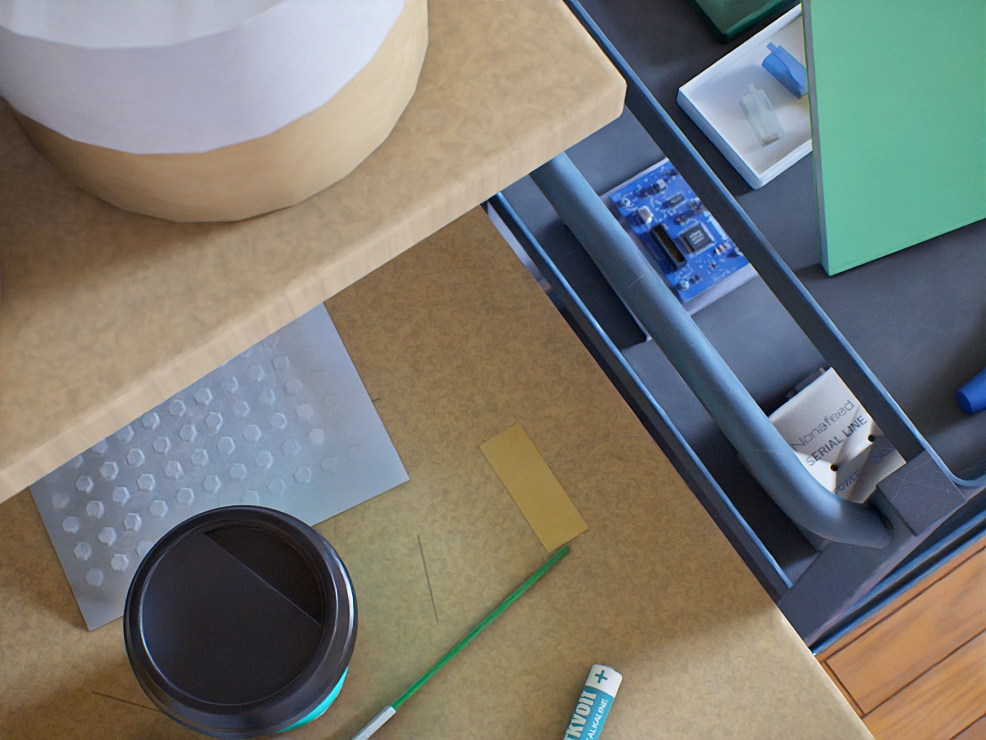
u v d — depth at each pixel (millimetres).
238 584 640
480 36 443
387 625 767
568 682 759
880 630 1566
